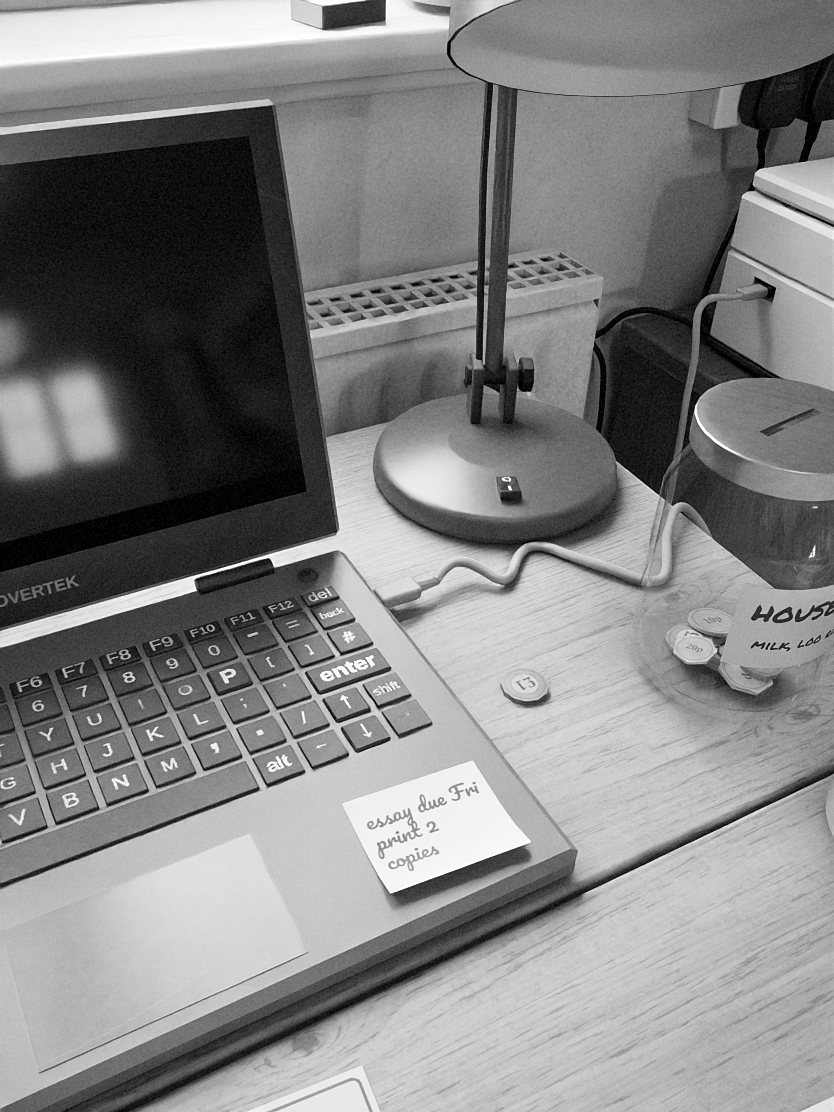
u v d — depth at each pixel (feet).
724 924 1.354
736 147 3.030
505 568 1.921
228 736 1.498
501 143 1.937
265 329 1.681
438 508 1.966
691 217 3.099
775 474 1.374
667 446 3.111
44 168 1.468
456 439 2.118
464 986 1.275
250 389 1.698
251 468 1.738
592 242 2.974
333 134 2.430
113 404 1.605
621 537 2.007
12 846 1.340
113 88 2.030
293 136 2.387
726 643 1.528
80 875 1.315
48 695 1.550
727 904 1.377
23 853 1.332
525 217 2.817
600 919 1.353
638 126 2.826
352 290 2.522
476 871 1.338
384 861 1.340
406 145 2.533
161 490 1.678
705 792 1.523
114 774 1.437
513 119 1.921
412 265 2.732
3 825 1.365
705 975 1.297
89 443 1.605
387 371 2.467
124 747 1.475
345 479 2.134
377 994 1.265
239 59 2.110
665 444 3.117
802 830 1.475
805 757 1.582
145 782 1.429
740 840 1.458
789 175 2.598
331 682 1.589
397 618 1.802
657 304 3.233
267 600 1.743
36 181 1.469
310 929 1.266
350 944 1.252
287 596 1.752
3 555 1.593
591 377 3.275
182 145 1.543
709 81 1.261
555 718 1.629
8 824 1.366
